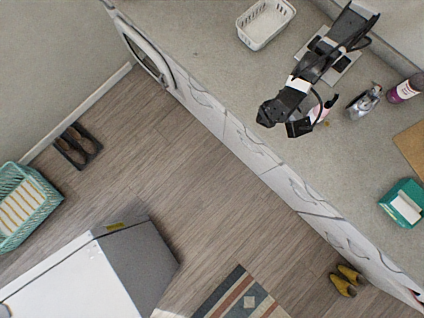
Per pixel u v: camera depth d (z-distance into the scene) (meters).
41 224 1.830
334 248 1.780
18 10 1.128
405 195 0.907
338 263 1.763
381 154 0.963
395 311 1.710
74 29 1.397
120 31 1.404
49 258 0.971
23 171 1.642
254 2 1.075
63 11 1.279
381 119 0.985
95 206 1.846
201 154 1.900
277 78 1.017
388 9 0.883
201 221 1.821
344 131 0.979
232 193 1.851
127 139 1.925
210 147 1.907
